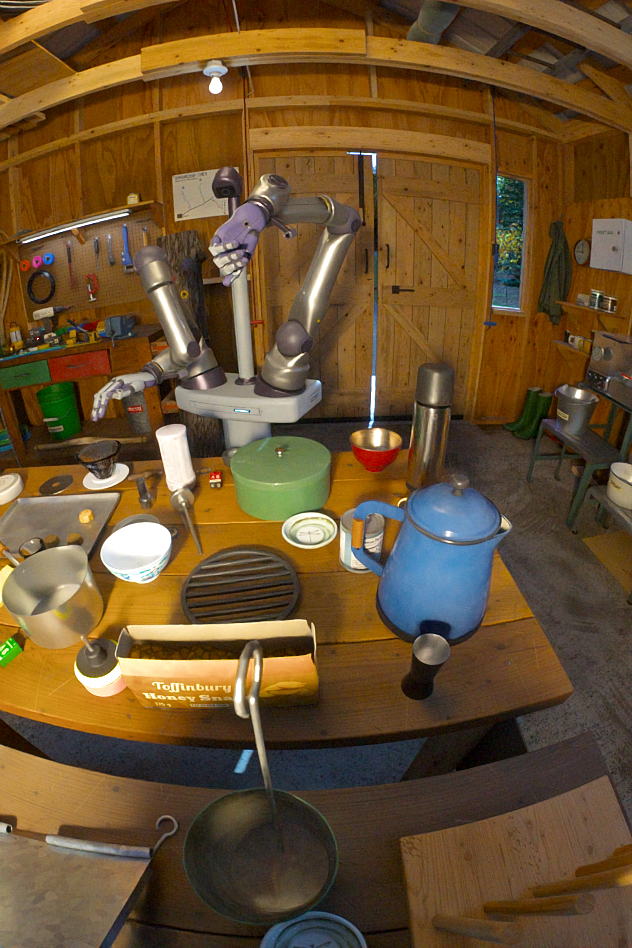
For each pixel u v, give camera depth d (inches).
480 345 102.88
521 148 74.69
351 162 80.62
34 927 4.00
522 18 23.39
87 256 86.08
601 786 9.82
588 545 62.84
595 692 37.20
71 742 35.12
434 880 8.32
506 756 16.85
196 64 42.85
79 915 5.15
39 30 21.34
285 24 57.47
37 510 29.58
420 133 72.79
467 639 17.90
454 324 103.48
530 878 7.38
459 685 15.83
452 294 98.33
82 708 14.70
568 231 80.17
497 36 47.65
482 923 4.47
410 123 73.79
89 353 76.63
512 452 98.40
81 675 15.04
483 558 16.01
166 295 34.45
